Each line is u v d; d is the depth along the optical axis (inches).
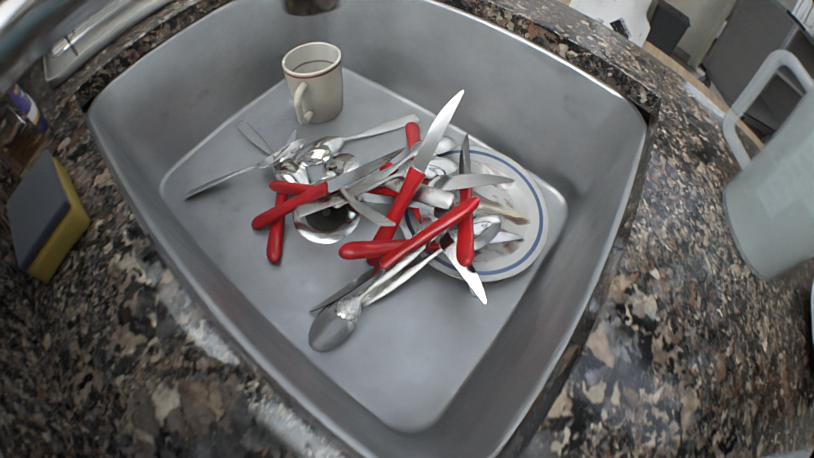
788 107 50.17
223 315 6.69
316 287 14.21
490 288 14.39
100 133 9.42
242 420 4.78
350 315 12.67
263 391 5.05
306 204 13.84
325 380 11.21
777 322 5.35
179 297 5.73
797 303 5.55
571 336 6.49
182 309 5.63
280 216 14.58
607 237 7.89
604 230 8.47
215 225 15.44
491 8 11.86
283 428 4.78
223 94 17.22
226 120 18.60
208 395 4.92
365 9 15.93
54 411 3.61
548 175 16.55
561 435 4.74
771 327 5.31
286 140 18.03
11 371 3.02
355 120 18.80
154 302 5.64
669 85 10.02
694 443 4.26
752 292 5.88
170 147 16.12
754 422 4.10
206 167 17.12
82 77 9.78
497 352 11.67
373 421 10.20
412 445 8.83
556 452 4.60
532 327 9.54
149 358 5.10
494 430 6.17
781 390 4.30
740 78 50.35
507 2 11.73
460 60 14.94
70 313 5.27
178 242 9.24
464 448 6.71
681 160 7.98
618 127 11.49
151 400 4.72
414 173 13.31
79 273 5.76
